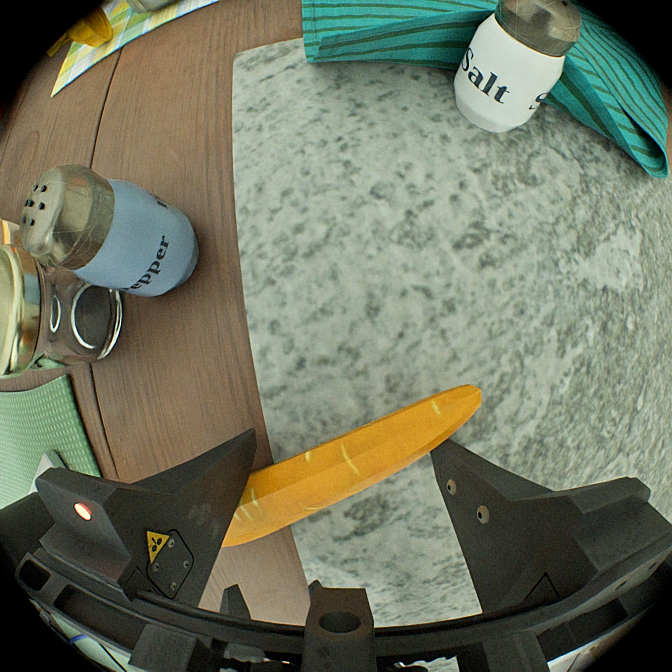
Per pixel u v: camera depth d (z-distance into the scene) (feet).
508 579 0.178
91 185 0.191
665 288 0.372
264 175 0.399
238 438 0.346
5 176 0.433
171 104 0.405
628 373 0.383
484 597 0.203
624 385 0.384
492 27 0.207
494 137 0.381
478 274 0.392
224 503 0.285
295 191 0.398
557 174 0.378
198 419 0.420
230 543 0.335
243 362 0.413
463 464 0.285
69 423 0.424
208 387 0.417
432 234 0.392
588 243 0.380
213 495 0.264
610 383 0.386
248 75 0.393
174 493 0.207
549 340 0.390
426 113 0.385
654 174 0.337
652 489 0.385
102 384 0.427
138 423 0.426
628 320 0.380
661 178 0.328
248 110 0.396
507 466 0.399
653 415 0.382
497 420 0.397
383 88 0.386
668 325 0.374
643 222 0.370
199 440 0.421
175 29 0.398
